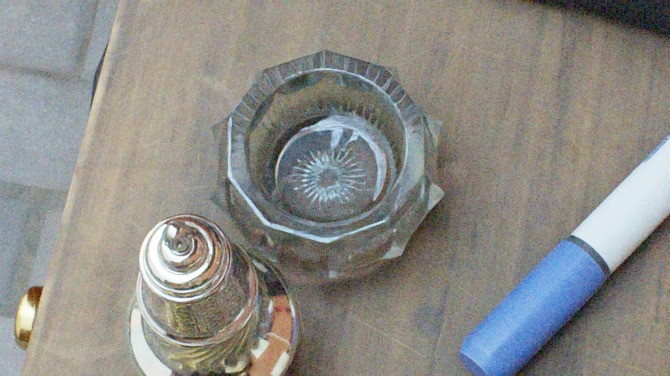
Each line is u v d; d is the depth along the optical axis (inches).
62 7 54.24
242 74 20.12
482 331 18.39
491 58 20.15
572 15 20.33
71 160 52.53
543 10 20.36
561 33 20.25
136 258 19.36
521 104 19.95
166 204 19.58
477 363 18.25
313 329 19.06
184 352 16.29
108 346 19.02
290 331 17.25
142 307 15.86
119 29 20.34
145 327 17.06
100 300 19.20
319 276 19.27
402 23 20.32
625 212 18.77
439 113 19.92
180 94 20.04
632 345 18.96
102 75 20.17
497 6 20.38
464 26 20.30
